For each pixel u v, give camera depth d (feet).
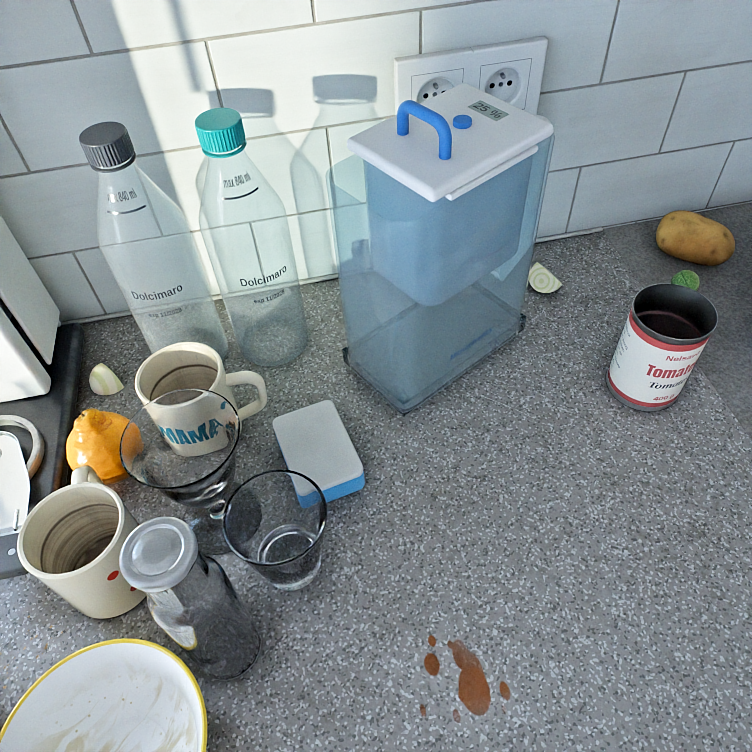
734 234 2.680
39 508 1.656
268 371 2.325
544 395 2.191
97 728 1.561
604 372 2.242
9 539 1.782
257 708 1.607
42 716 1.490
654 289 2.010
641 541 1.837
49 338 2.223
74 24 1.753
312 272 2.603
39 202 2.128
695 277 2.391
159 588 1.182
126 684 1.588
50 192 2.109
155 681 1.580
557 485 1.966
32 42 1.765
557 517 1.898
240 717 1.596
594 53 2.130
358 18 1.897
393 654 1.673
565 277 2.564
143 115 1.980
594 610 1.719
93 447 1.899
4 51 1.768
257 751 1.546
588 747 1.515
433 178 1.563
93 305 2.502
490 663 1.647
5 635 1.757
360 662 1.664
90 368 2.380
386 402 2.206
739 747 1.500
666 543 1.829
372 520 1.923
